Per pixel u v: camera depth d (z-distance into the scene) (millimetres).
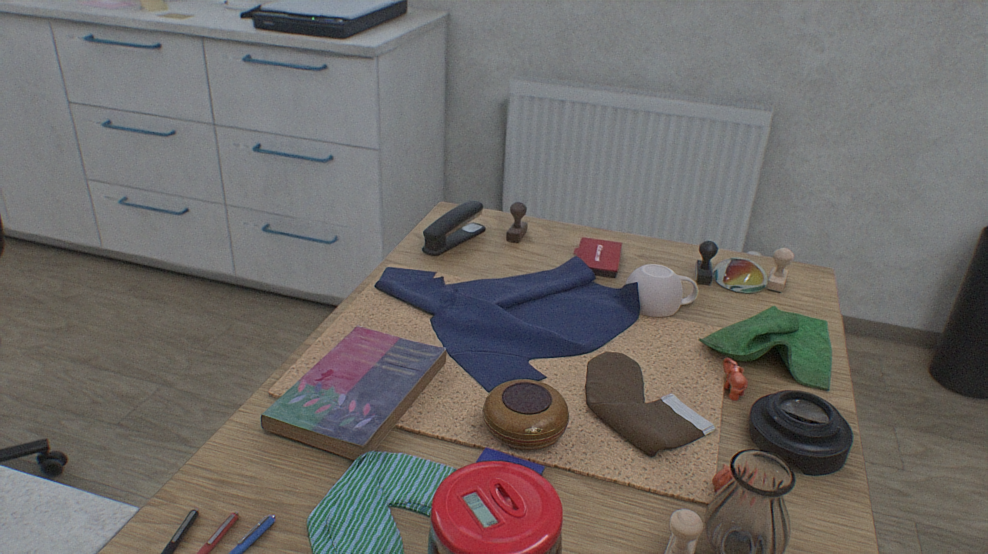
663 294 1158
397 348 1036
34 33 2353
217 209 2450
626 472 878
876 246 2410
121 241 2647
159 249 2609
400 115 2278
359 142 2177
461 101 2615
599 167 2468
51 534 772
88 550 757
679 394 1010
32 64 2411
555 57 2448
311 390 949
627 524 815
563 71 2461
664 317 1178
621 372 1033
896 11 2102
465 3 2457
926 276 2405
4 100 2516
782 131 2338
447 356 1063
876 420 2162
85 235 2688
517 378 1022
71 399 2097
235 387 2173
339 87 2116
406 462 874
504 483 658
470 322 1120
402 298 1179
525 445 883
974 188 2246
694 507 841
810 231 2452
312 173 2274
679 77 2359
